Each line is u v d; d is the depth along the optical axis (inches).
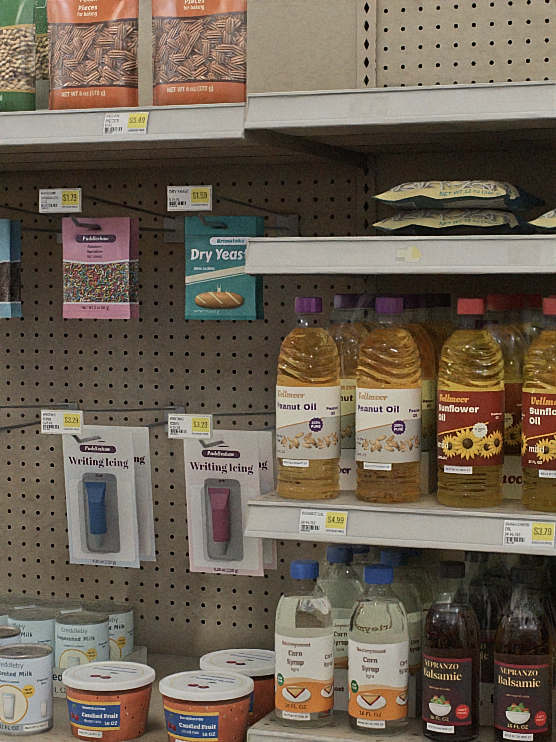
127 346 95.28
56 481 97.41
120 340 95.42
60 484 97.33
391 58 88.75
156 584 96.88
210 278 82.01
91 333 96.06
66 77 76.14
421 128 73.89
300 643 73.46
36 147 79.89
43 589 98.11
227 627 93.99
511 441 74.06
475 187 70.31
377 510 70.91
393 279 89.37
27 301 97.45
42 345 97.25
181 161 89.09
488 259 68.45
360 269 70.20
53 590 97.87
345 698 76.86
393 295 76.76
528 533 68.48
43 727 78.67
